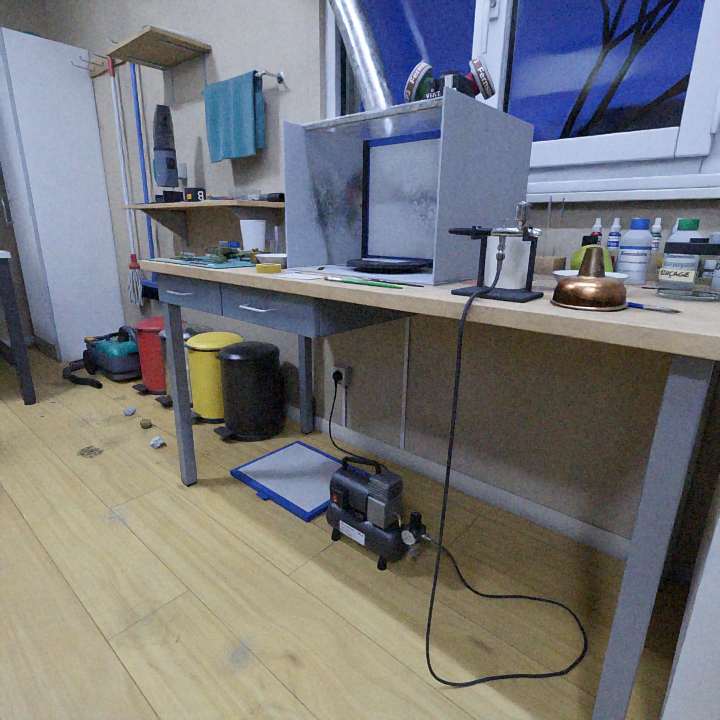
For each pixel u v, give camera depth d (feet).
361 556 4.035
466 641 3.219
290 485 5.005
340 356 5.900
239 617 3.393
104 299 9.900
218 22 6.138
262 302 3.416
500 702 2.808
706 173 3.187
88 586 3.663
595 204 3.609
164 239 8.353
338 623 3.352
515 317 2.015
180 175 7.329
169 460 5.634
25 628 3.277
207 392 6.545
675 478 1.843
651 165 3.384
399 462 5.557
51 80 8.455
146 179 8.106
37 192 8.631
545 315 1.926
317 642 3.197
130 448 5.923
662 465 1.865
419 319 4.957
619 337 1.756
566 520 4.285
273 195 5.813
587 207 3.651
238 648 3.144
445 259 2.794
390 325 5.243
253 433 6.117
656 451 1.869
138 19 7.422
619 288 1.968
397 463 5.583
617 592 3.671
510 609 3.494
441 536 2.478
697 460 3.314
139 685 2.883
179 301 4.267
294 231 3.585
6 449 5.851
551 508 4.376
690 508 3.605
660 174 3.360
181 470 5.062
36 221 8.713
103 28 8.245
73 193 9.074
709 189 3.044
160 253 8.565
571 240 3.780
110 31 8.101
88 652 3.100
